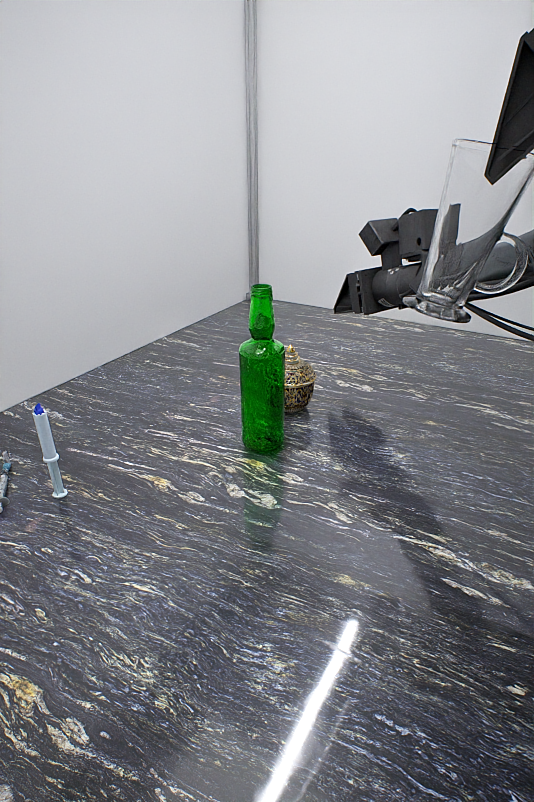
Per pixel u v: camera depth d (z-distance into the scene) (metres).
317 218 1.184
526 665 0.398
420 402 0.806
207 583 0.472
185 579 0.476
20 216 0.725
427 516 0.558
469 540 0.524
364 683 0.385
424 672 0.393
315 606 0.449
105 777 0.327
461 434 0.717
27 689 0.379
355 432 0.721
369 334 1.095
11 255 0.727
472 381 0.879
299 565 0.492
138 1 0.816
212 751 0.341
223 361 0.956
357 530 0.537
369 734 0.351
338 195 1.136
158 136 0.924
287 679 0.387
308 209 1.186
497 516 0.559
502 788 0.322
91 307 0.881
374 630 0.427
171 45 0.900
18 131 0.693
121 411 0.775
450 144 0.983
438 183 1.022
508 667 0.397
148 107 0.887
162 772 0.330
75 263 0.829
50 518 0.553
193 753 0.340
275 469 0.638
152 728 0.354
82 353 0.888
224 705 0.369
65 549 0.511
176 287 1.073
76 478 0.619
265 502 0.579
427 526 0.543
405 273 0.736
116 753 0.340
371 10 0.956
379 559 0.500
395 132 1.023
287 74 1.082
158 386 0.856
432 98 0.966
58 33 0.710
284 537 0.528
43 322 0.802
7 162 0.690
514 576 0.481
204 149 1.047
